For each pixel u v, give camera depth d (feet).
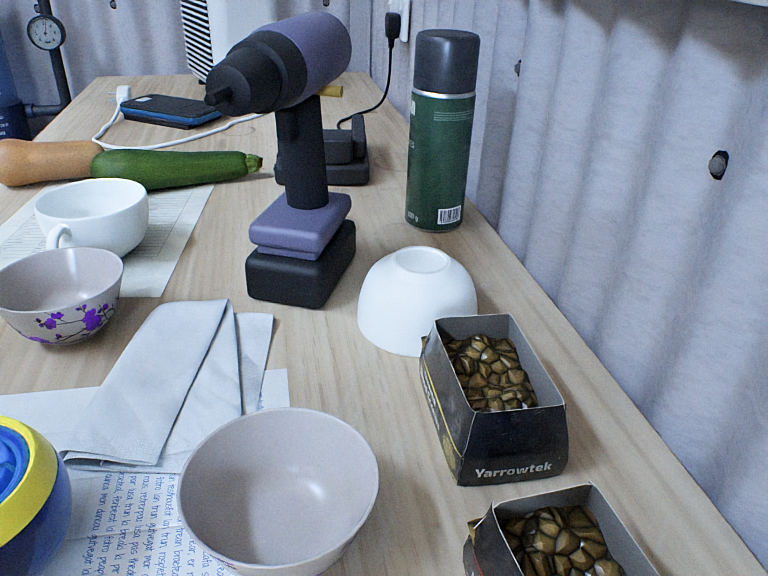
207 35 3.367
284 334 1.543
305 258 1.601
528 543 0.924
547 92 1.807
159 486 1.109
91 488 1.099
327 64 1.422
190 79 4.070
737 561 1.005
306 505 1.050
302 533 1.001
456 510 1.087
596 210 1.534
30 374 1.375
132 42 4.102
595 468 1.181
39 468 0.875
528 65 1.825
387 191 2.405
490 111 2.152
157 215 2.143
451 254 1.952
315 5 4.215
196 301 1.555
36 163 2.276
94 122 3.139
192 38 3.652
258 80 1.161
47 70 4.122
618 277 1.429
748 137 1.008
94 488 1.099
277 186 2.419
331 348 1.498
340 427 1.045
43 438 0.943
